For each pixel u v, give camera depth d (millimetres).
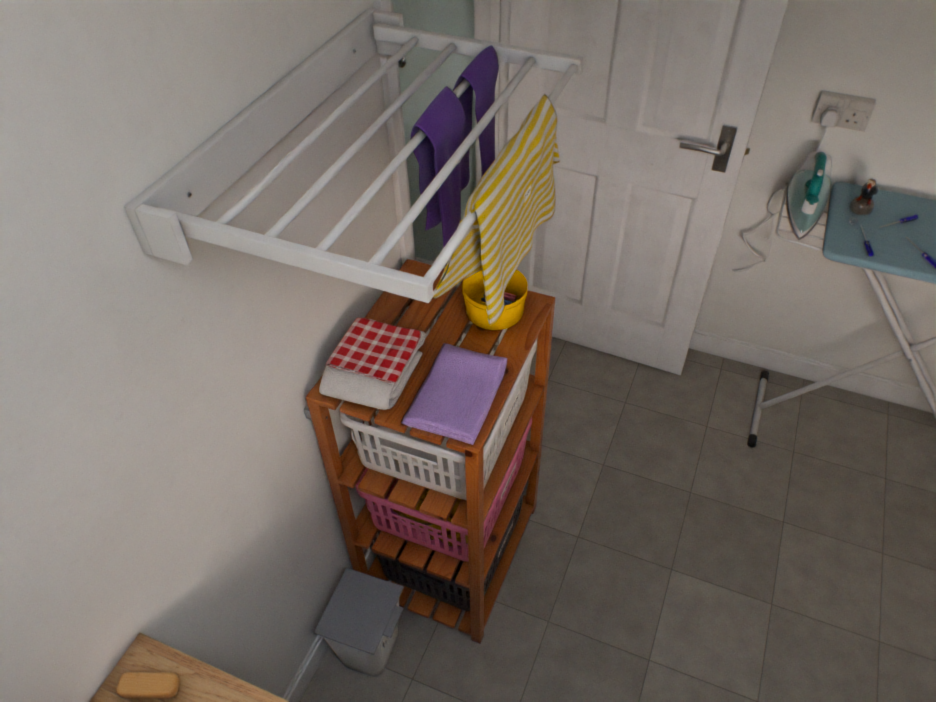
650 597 2267
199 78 1066
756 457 2617
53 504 1026
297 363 1562
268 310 1402
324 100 1385
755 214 2483
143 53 959
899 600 2252
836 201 2170
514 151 1099
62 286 940
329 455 1728
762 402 2761
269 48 1194
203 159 1090
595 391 2834
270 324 1422
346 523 1952
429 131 1162
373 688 2092
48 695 1122
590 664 2131
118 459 1125
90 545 1119
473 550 1778
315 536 1896
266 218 1314
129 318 1066
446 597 2218
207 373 1276
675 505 2487
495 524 2050
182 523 1328
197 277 1182
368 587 2024
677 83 2108
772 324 2764
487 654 2154
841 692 2070
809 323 2698
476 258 1099
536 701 2063
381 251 961
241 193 1229
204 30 1049
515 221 1149
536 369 1960
